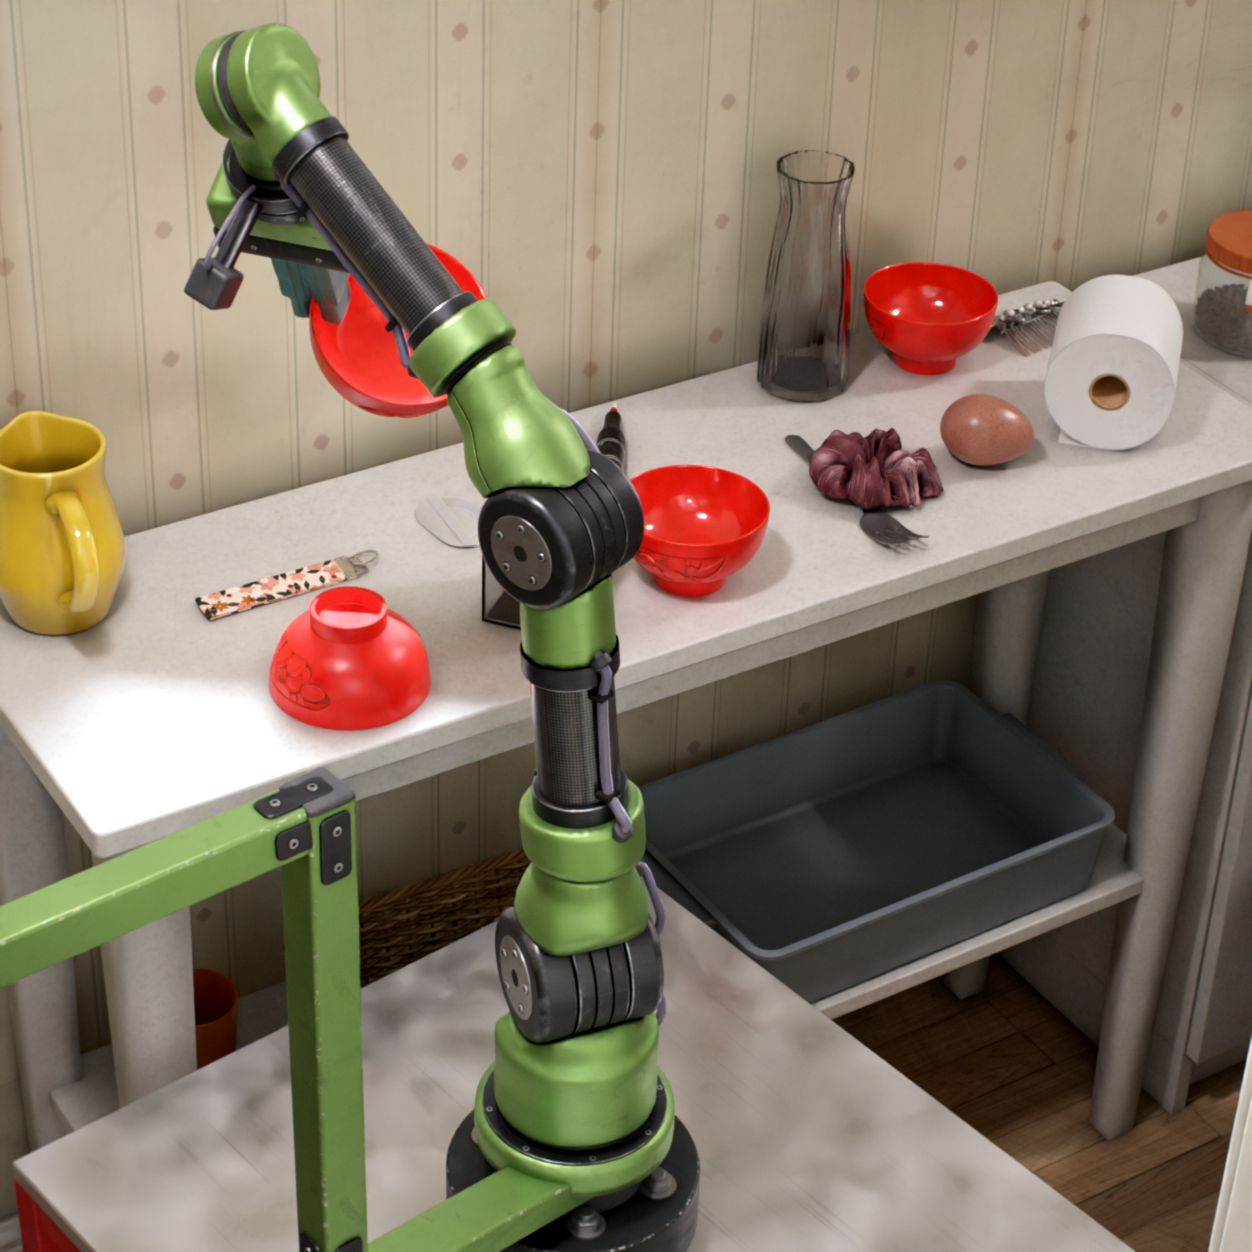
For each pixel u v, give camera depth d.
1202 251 2.881
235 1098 2.049
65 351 2.238
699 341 2.583
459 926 2.610
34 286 2.196
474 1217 1.837
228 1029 2.430
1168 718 2.668
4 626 2.218
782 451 2.475
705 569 2.237
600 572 1.670
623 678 2.208
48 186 2.161
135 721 2.121
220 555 2.311
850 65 2.522
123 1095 2.224
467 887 2.758
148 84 2.165
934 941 2.657
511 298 2.447
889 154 2.596
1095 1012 3.056
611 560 1.672
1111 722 2.897
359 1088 1.686
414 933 2.592
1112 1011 2.880
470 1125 1.969
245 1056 2.086
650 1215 1.904
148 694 2.150
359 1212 1.738
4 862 2.342
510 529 1.659
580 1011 1.813
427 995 2.148
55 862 2.358
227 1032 2.430
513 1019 1.867
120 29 2.130
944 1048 3.061
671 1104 1.914
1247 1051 3.053
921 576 2.333
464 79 2.315
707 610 2.267
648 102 2.424
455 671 2.187
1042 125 2.680
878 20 2.514
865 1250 1.946
